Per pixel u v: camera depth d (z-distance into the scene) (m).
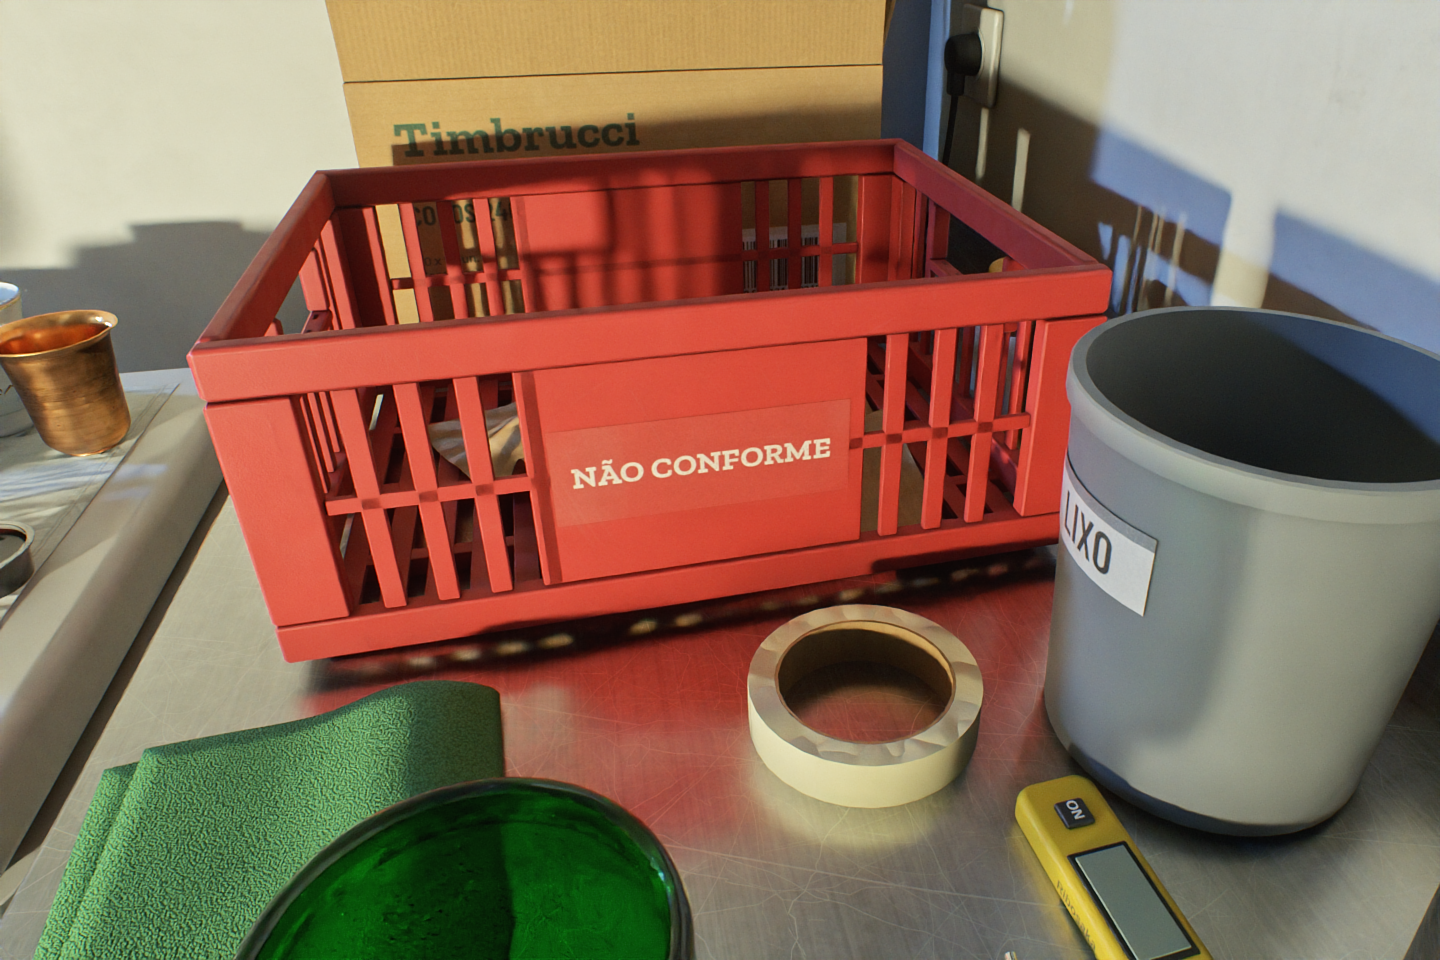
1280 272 0.545
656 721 0.441
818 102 0.744
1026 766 0.420
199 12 0.874
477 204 0.661
